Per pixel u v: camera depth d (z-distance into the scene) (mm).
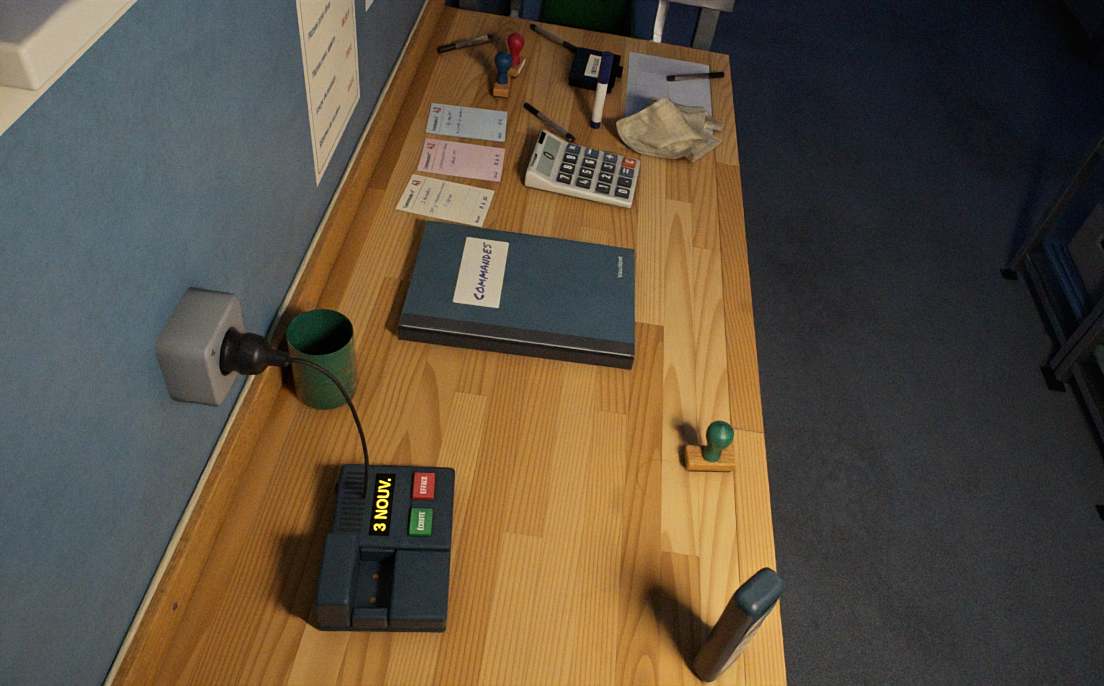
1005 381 2321
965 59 3684
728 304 1191
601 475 964
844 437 2107
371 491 869
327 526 876
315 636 797
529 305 1105
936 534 1942
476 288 1114
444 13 1669
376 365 1032
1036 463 2131
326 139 1072
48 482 561
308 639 794
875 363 2303
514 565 873
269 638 790
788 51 3513
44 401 541
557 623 836
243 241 843
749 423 1046
